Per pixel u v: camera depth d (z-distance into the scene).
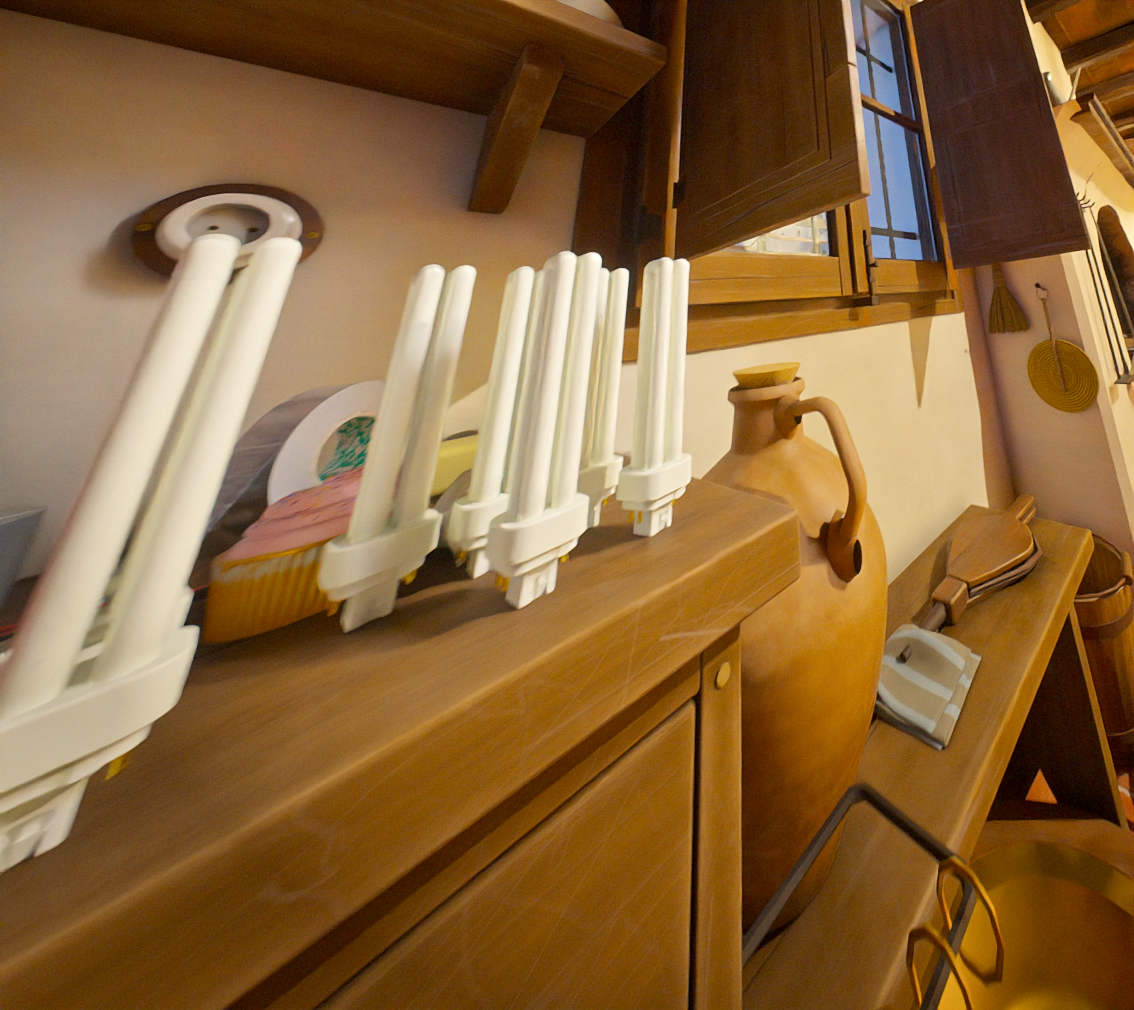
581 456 0.252
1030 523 0.946
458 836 0.139
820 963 0.335
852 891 0.375
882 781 0.460
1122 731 0.852
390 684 0.144
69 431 0.292
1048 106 1.237
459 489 0.250
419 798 0.122
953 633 0.656
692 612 0.188
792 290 0.787
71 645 0.109
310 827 0.109
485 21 0.374
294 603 0.188
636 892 0.167
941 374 1.167
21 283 0.293
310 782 0.113
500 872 0.144
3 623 0.214
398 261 0.433
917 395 1.054
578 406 0.211
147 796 0.114
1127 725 0.855
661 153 0.656
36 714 0.102
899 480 0.917
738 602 0.204
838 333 0.897
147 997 0.090
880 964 0.331
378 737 0.124
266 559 0.185
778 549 0.227
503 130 0.429
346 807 0.114
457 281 0.229
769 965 0.337
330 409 0.307
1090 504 1.167
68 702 0.105
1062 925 0.593
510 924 0.142
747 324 0.721
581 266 0.233
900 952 0.337
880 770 0.471
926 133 1.449
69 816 0.105
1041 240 1.161
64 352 0.298
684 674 0.199
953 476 1.075
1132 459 1.221
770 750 0.339
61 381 0.294
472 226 0.486
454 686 0.140
